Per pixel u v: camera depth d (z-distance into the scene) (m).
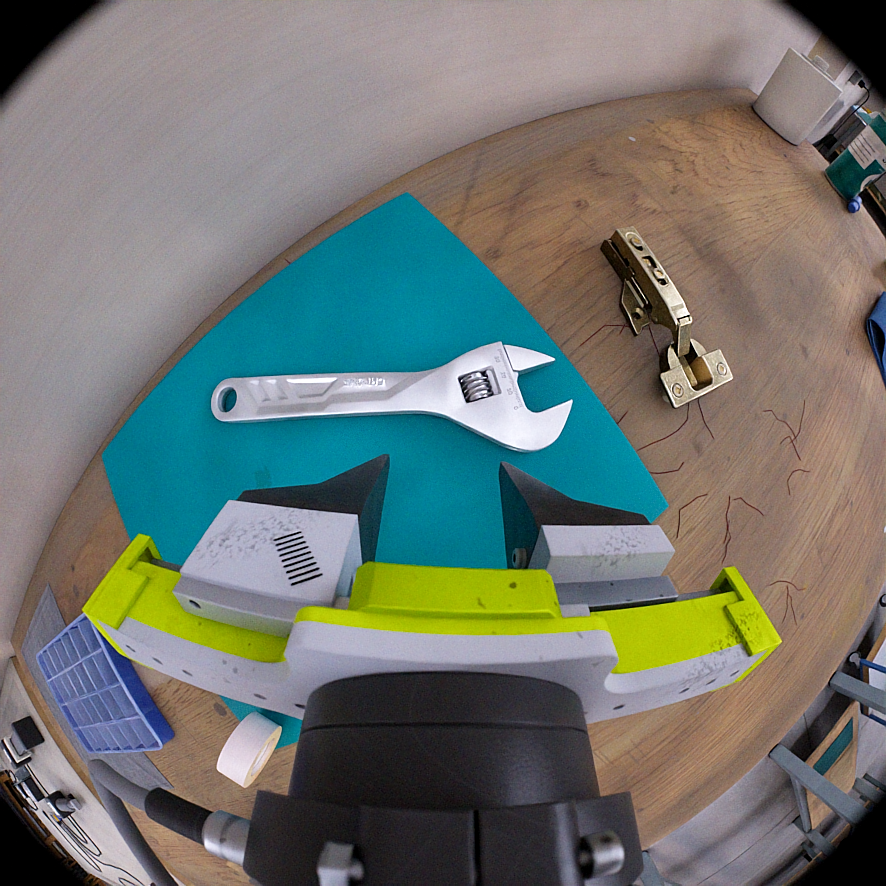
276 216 0.181
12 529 0.150
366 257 0.202
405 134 0.178
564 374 0.187
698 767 0.151
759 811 0.702
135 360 0.184
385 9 0.080
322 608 0.051
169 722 0.178
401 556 0.182
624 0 0.090
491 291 0.195
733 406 0.182
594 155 0.208
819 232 0.192
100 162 0.069
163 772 0.171
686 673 0.057
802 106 0.135
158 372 0.208
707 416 0.183
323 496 0.097
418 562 0.181
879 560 0.152
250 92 0.094
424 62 0.126
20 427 0.122
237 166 0.130
